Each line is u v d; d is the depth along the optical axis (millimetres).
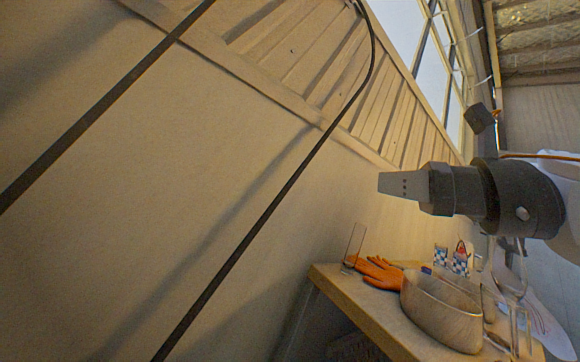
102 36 264
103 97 235
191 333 308
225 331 343
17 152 212
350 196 632
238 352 355
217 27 384
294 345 393
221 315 340
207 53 348
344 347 465
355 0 740
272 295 411
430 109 1355
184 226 312
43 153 202
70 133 216
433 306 383
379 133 829
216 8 385
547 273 2585
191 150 327
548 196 195
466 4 3705
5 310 200
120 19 278
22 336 206
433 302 387
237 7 416
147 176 285
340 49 658
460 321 369
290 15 522
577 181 205
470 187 199
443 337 355
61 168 231
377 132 817
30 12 224
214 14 381
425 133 1252
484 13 6467
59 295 224
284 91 463
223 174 360
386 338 325
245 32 413
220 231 349
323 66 602
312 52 572
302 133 505
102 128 257
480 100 4250
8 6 215
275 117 450
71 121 239
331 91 618
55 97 232
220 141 361
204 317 322
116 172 263
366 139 750
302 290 444
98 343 241
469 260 1374
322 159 551
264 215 375
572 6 6188
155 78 300
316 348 485
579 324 2231
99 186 252
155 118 297
